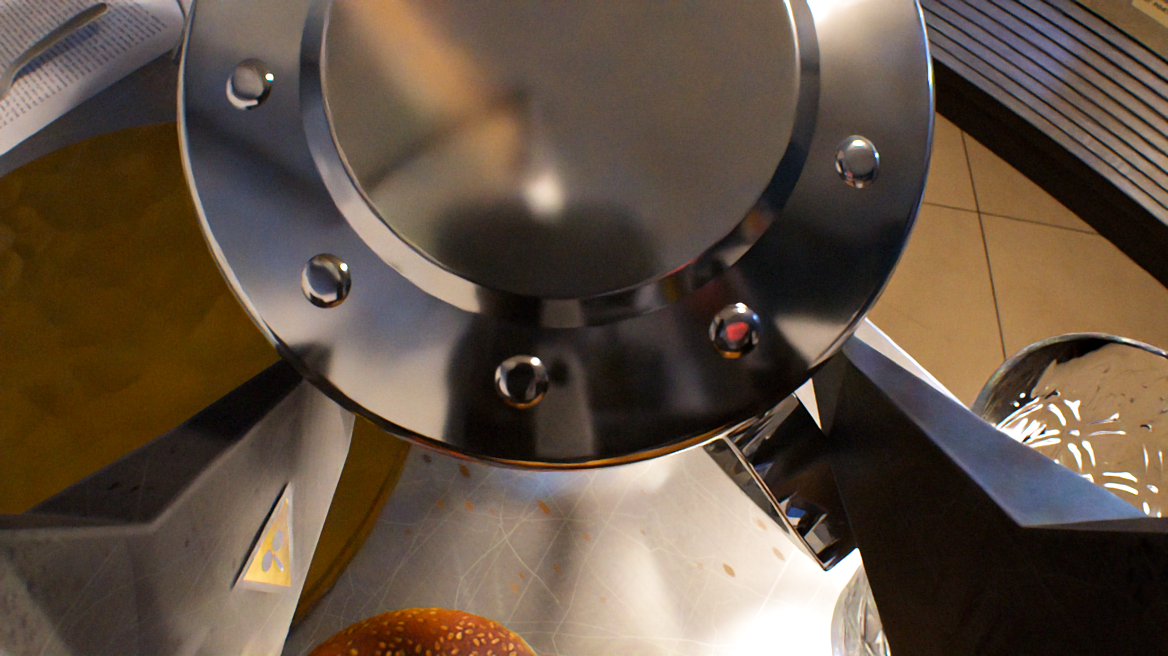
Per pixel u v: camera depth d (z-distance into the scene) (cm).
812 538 11.9
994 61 151.7
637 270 7.5
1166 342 138.3
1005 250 150.6
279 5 7.6
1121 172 139.6
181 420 25.9
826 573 24.2
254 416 9.4
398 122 7.4
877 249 8.0
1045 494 7.7
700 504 25.5
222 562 8.6
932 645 9.0
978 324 139.8
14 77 38.5
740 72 7.6
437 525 24.9
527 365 7.6
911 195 8.1
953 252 149.9
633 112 7.5
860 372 10.6
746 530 25.0
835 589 23.9
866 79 7.9
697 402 7.9
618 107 7.5
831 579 24.1
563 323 7.6
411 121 7.4
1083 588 6.3
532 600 23.6
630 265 7.5
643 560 24.4
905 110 8.0
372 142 7.4
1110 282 146.7
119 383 26.7
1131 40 138.8
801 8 7.7
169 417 26.0
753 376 7.9
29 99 37.3
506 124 7.5
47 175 32.9
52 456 24.9
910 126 8.0
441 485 25.7
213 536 8.4
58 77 38.3
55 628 5.9
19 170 33.1
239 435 8.9
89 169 33.1
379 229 7.5
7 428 25.4
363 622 21.0
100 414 25.9
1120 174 145.5
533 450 7.9
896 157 8.0
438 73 7.4
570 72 7.5
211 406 9.6
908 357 29.0
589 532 24.9
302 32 7.5
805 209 7.8
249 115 7.6
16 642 5.4
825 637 23.0
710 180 7.6
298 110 7.5
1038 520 7.3
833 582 24.0
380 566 24.1
